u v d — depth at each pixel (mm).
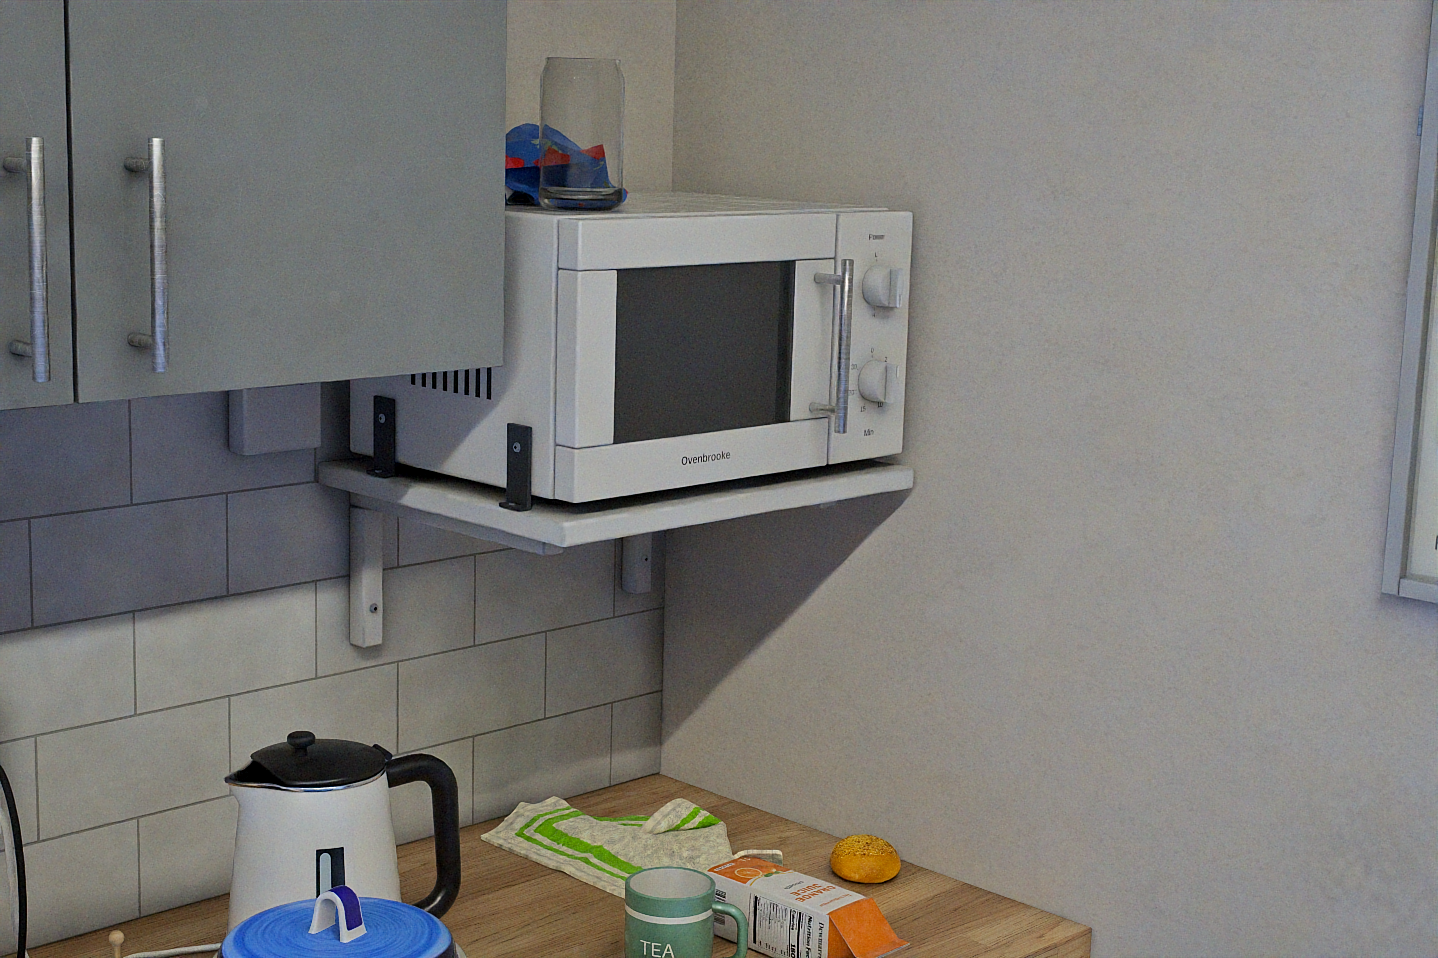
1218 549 1909
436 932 1582
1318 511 1833
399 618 2169
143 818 1988
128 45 1520
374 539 2099
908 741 2198
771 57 2234
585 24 2239
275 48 1607
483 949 1954
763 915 1952
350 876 1761
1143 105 1915
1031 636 2070
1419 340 1725
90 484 1898
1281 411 1848
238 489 2009
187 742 2010
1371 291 1776
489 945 1964
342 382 2076
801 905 1920
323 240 1663
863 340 2058
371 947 1547
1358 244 1780
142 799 1984
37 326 1457
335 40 1644
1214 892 1950
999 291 2053
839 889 1959
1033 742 2082
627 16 2279
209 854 2046
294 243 1644
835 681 2263
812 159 2208
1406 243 1750
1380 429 1784
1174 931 1986
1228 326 1877
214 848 2049
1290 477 1849
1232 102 1851
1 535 1844
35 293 1453
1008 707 2099
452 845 1875
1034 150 2006
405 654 2181
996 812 2124
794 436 2007
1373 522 1797
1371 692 1815
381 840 1786
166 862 2013
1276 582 1870
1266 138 1831
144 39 1529
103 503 1910
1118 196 1945
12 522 1850
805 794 2313
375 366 1716
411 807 2217
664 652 2452
